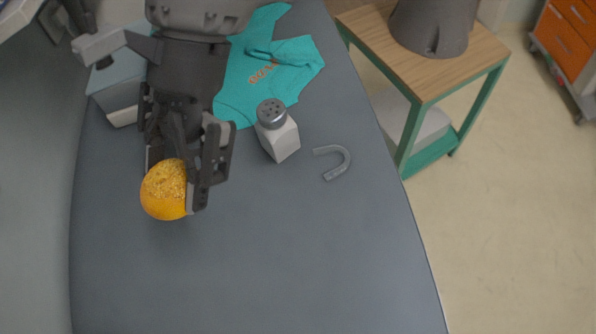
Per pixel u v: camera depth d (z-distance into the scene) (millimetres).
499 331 942
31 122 396
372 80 1551
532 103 1422
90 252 435
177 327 377
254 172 482
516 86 1483
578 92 1226
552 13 1243
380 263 403
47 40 447
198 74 247
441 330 349
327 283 397
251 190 469
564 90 1453
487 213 1181
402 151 912
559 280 984
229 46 264
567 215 1114
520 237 1110
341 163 477
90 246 440
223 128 255
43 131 429
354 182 461
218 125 252
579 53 1141
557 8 1187
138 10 596
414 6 690
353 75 557
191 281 409
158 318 384
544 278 1005
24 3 179
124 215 464
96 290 404
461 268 1090
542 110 1396
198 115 262
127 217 462
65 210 459
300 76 563
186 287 405
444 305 1032
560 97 1430
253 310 386
